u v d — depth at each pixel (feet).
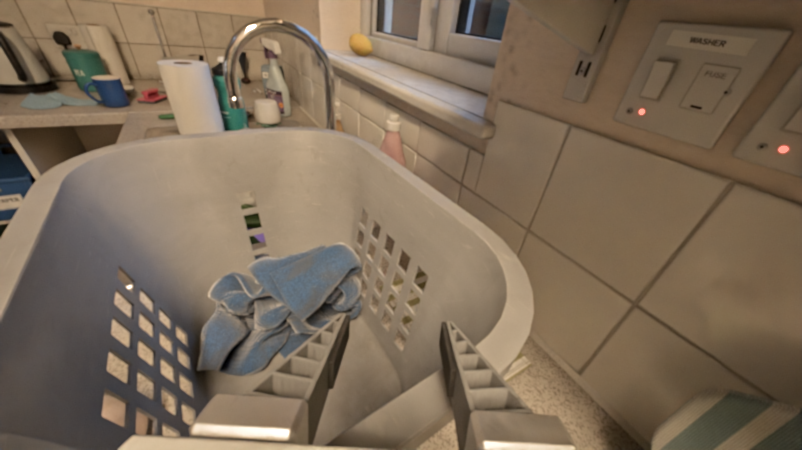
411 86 2.027
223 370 1.200
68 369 0.581
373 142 2.643
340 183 1.458
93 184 0.956
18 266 0.586
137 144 1.087
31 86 3.717
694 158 0.884
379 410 0.442
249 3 5.100
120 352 0.755
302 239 1.597
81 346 0.639
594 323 1.241
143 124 3.300
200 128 2.730
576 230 1.216
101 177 0.986
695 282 0.924
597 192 1.113
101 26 4.081
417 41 2.672
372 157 1.248
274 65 3.753
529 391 1.296
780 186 0.757
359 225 1.410
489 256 0.800
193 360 1.156
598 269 1.175
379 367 1.299
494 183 1.537
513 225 1.493
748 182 0.802
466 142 1.686
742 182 0.812
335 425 1.100
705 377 0.957
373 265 1.347
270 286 1.222
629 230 1.050
